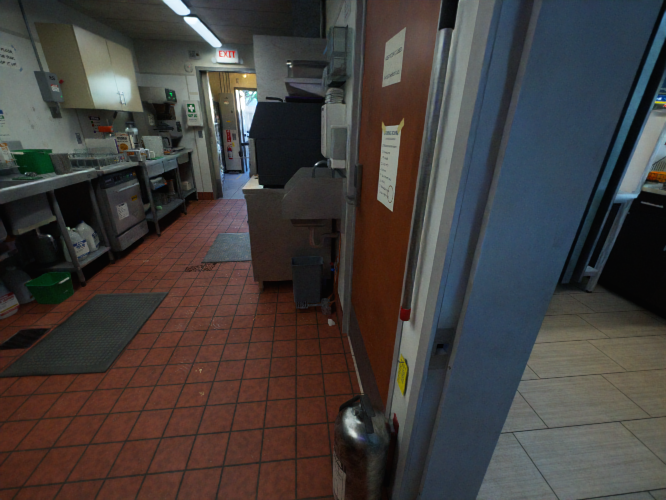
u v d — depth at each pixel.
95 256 2.712
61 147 3.023
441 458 0.805
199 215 4.571
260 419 1.463
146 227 3.529
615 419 1.504
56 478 1.206
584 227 0.562
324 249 2.415
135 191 3.296
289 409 1.518
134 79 3.824
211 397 1.574
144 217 3.474
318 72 1.940
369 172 1.345
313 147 2.092
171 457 1.290
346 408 0.942
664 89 5.905
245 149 8.339
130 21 3.631
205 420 1.452
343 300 1.994
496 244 0.550
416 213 0.647
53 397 1.553
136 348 1.897
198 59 4.596
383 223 1.143
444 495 0.883
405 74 0.876
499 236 0.544
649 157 2.209
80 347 1.883
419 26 0.769
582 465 1.296
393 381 0.939
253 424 1.439
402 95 0.905
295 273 2.277
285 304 2.391
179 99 4.782
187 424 1.431
